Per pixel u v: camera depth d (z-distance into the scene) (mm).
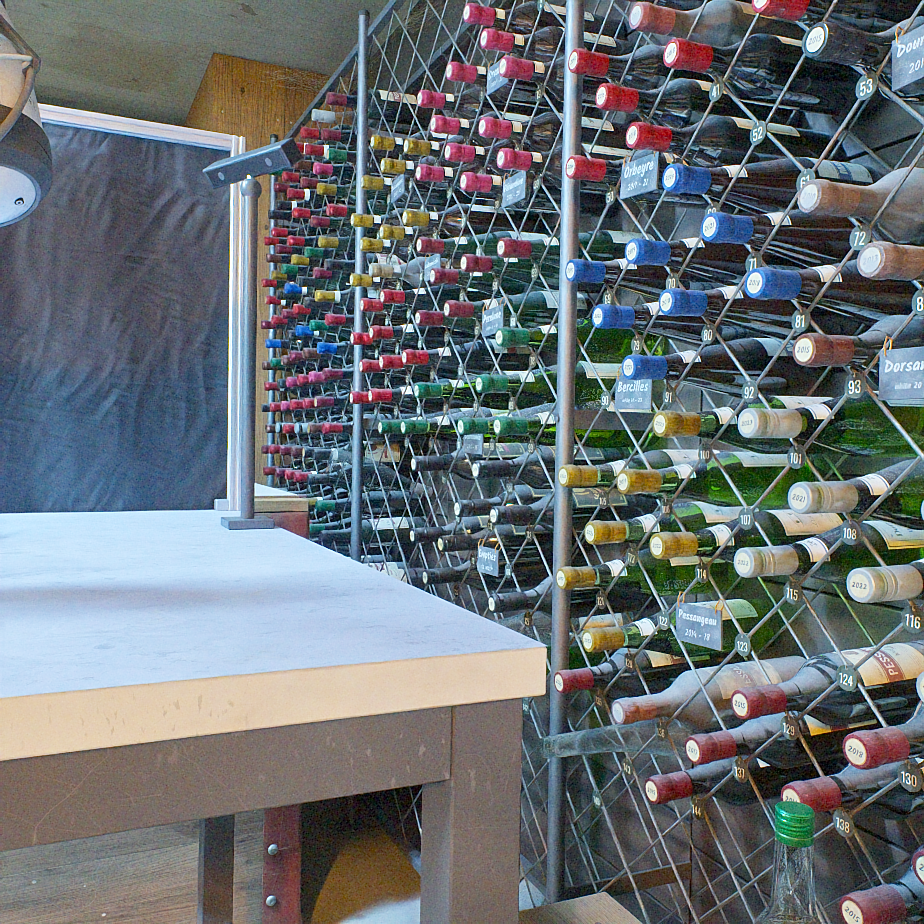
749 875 1317
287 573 793
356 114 2308
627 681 1243
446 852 529
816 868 1202
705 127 1099
